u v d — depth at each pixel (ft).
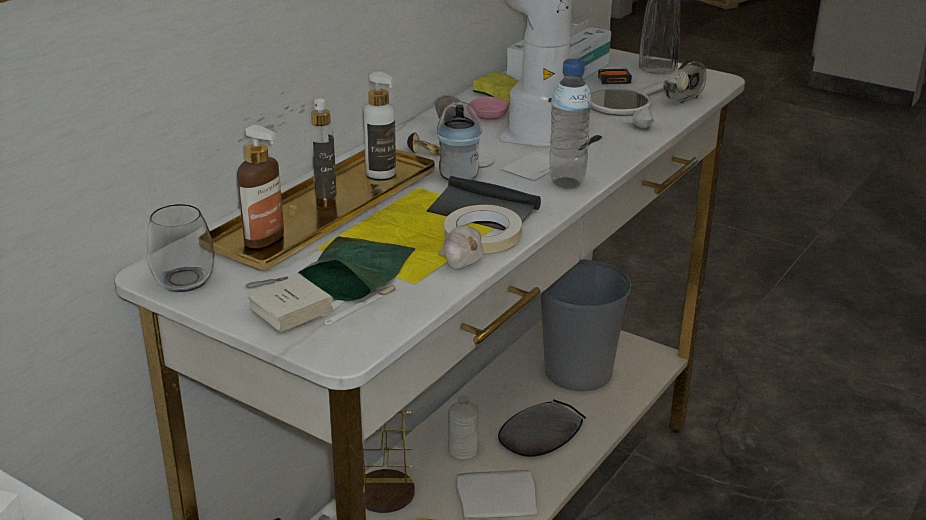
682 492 8.166
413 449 7.447
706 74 7.444
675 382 8.563
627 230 11.787
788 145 13.817
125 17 4.754
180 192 5.327
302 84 5.853
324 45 5.912
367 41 6.215
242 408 6.214
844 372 9.527
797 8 18.996
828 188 12.738
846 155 13.563
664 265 11.133
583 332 7.723
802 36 17.647
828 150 13.692
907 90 14.903
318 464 7.036
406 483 7.096
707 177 7.670
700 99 7.037
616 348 8.024
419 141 6.226
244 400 4.969
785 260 11.245
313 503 7.118
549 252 5.768
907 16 14.534
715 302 10.518
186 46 5.093
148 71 4.946
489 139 6.444
